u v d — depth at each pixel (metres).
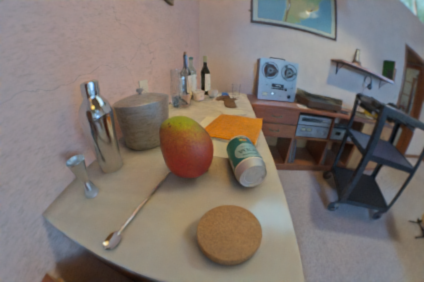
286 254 0.168
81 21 0.221
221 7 1.312
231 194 0.284
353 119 1.112
